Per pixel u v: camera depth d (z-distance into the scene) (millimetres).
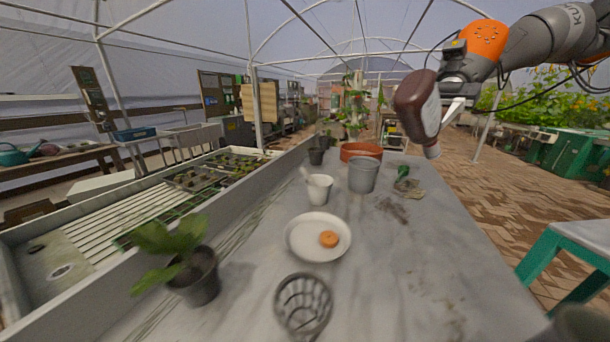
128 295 268
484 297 277
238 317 269
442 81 402
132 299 274
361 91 2518
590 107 2609
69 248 551
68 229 634
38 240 581
